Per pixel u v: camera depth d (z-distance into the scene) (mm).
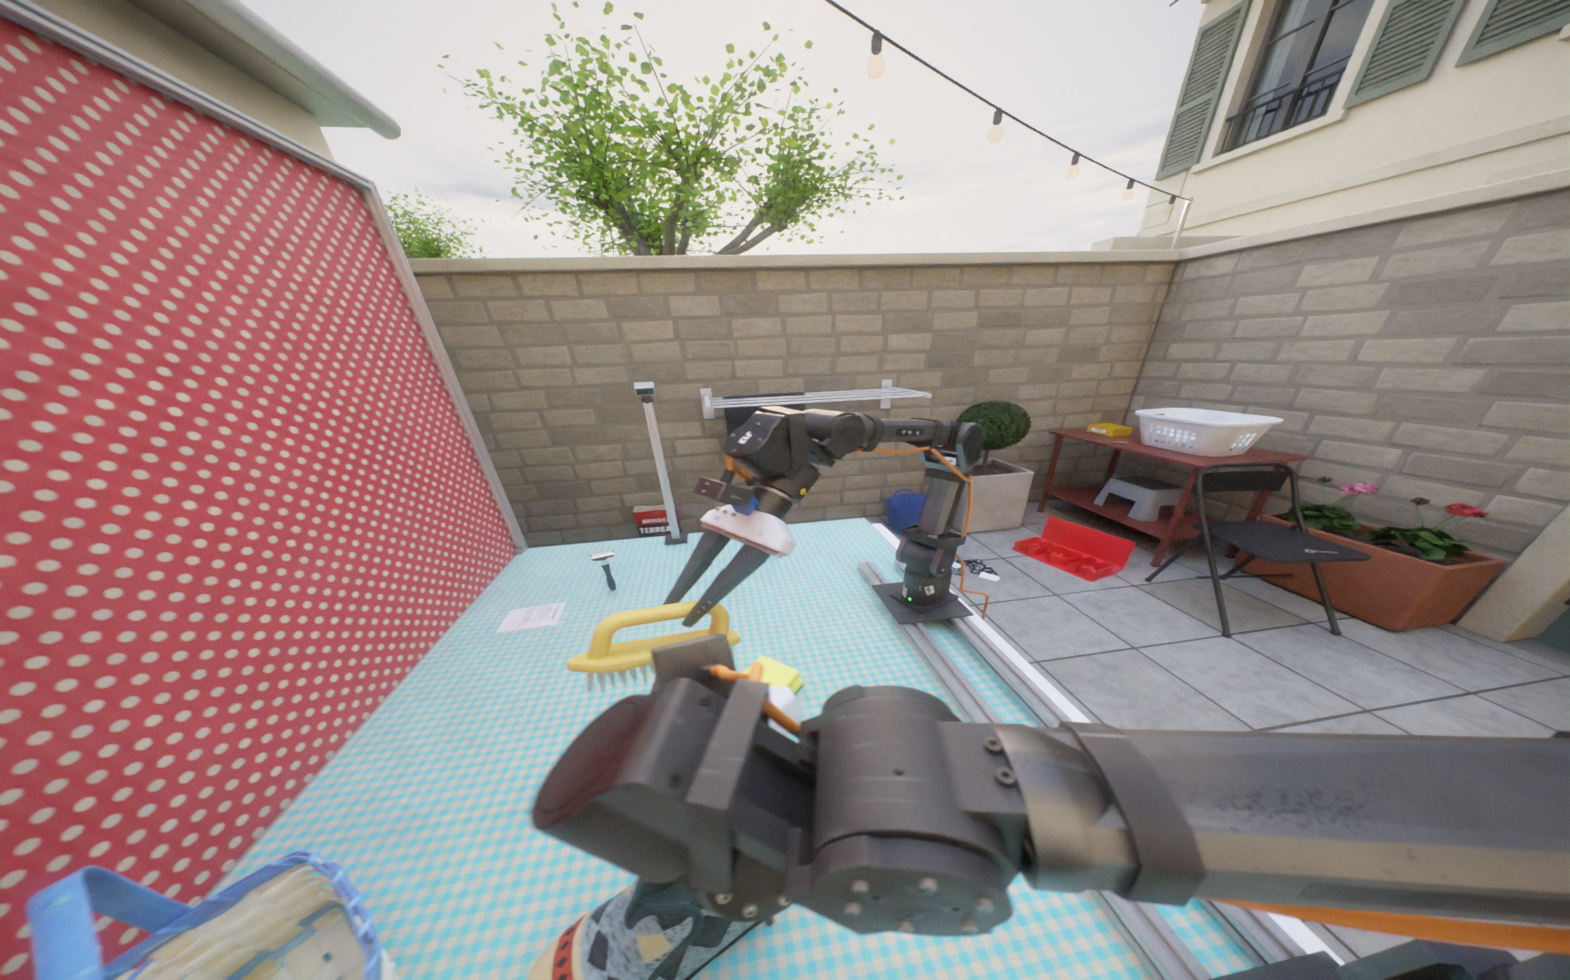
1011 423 2453
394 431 783
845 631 797
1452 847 113
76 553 380
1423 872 112
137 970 319
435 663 755
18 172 379
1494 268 1562
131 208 453
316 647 583
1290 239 2051
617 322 2273
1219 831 122
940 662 676
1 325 357
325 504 626
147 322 453
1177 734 152
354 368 714
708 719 165
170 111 502
